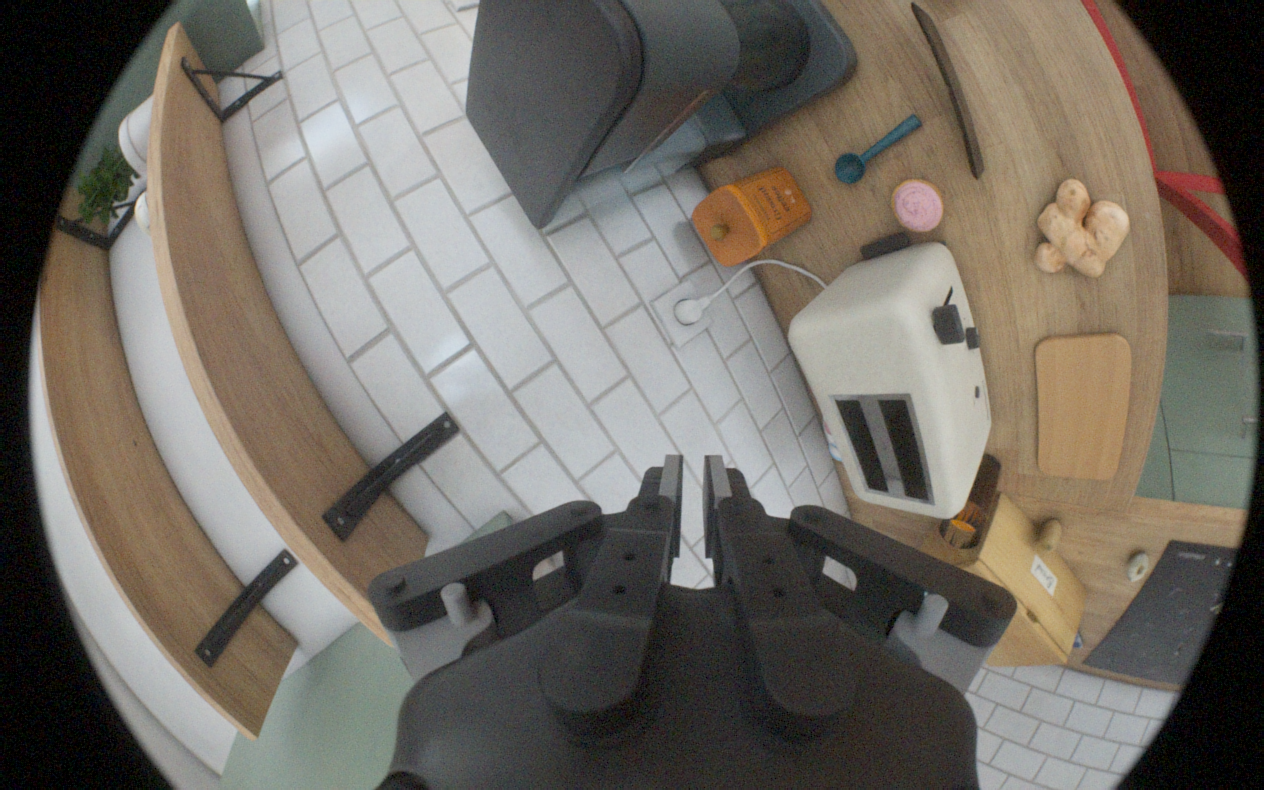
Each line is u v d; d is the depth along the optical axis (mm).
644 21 119
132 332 135
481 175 384
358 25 243
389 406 356
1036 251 195
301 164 265
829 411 384
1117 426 169
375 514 292
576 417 460
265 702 147
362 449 345
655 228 499
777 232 393
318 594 305
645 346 500
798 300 550
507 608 65
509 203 404
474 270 393
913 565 54
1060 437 255
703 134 349
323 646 297
